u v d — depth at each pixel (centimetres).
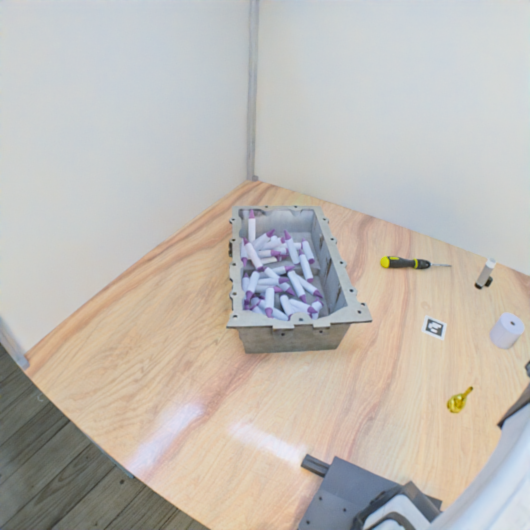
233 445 51.1
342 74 85.1
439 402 56.2
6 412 131.1
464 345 66.4
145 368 62.0
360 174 100.0
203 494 44.6
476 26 59.1
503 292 79.3
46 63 45.2
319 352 66.0
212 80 84.5
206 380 60.7
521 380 58.0
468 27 60.4
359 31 75.5
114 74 58.2
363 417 54.9
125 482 115.1
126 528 100.5
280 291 71.6
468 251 93.1
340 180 104.9
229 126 100.0
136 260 85.7
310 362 64.2
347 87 86.6
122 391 57.7
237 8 79.7
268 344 62.9
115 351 64.5
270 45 90.2
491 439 49.0
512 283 82.1
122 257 80.6
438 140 81.3
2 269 52.3
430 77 73.1
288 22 83.3
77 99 53.7
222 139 99.6
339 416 55.2
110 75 57.5
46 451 120.3
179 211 94.6
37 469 113.1
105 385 58.4
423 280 82.8
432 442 50.2
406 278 83.3
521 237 80.9
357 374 61.9
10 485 104.5
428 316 73.2
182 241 93.0
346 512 39.5
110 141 64.5
